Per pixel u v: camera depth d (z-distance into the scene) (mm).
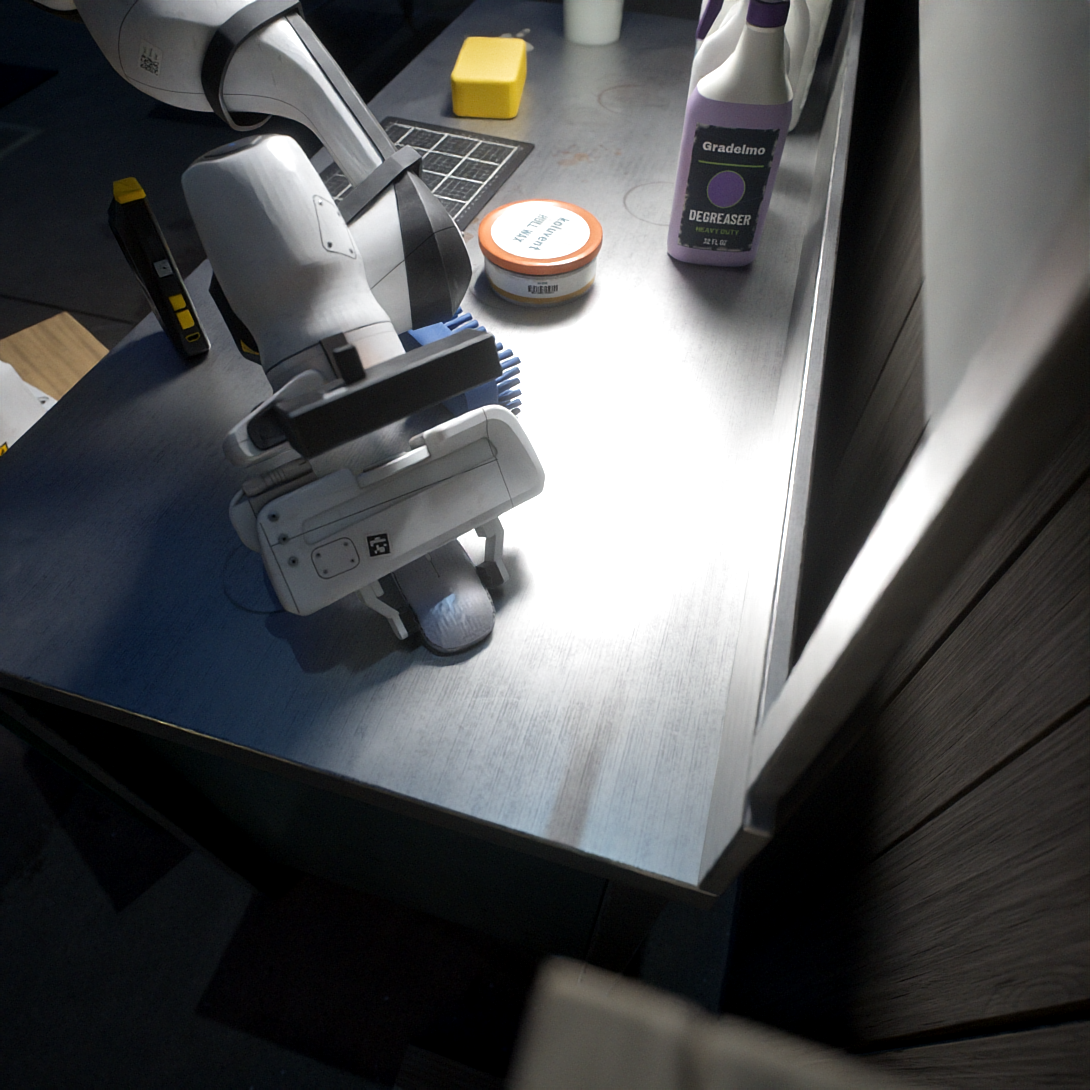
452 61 1137
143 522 581
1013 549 531
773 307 762
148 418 652
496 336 728
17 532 574
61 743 688
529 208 777
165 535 573
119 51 519
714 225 764
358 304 453
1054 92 184
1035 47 207
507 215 768
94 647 513
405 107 1037
